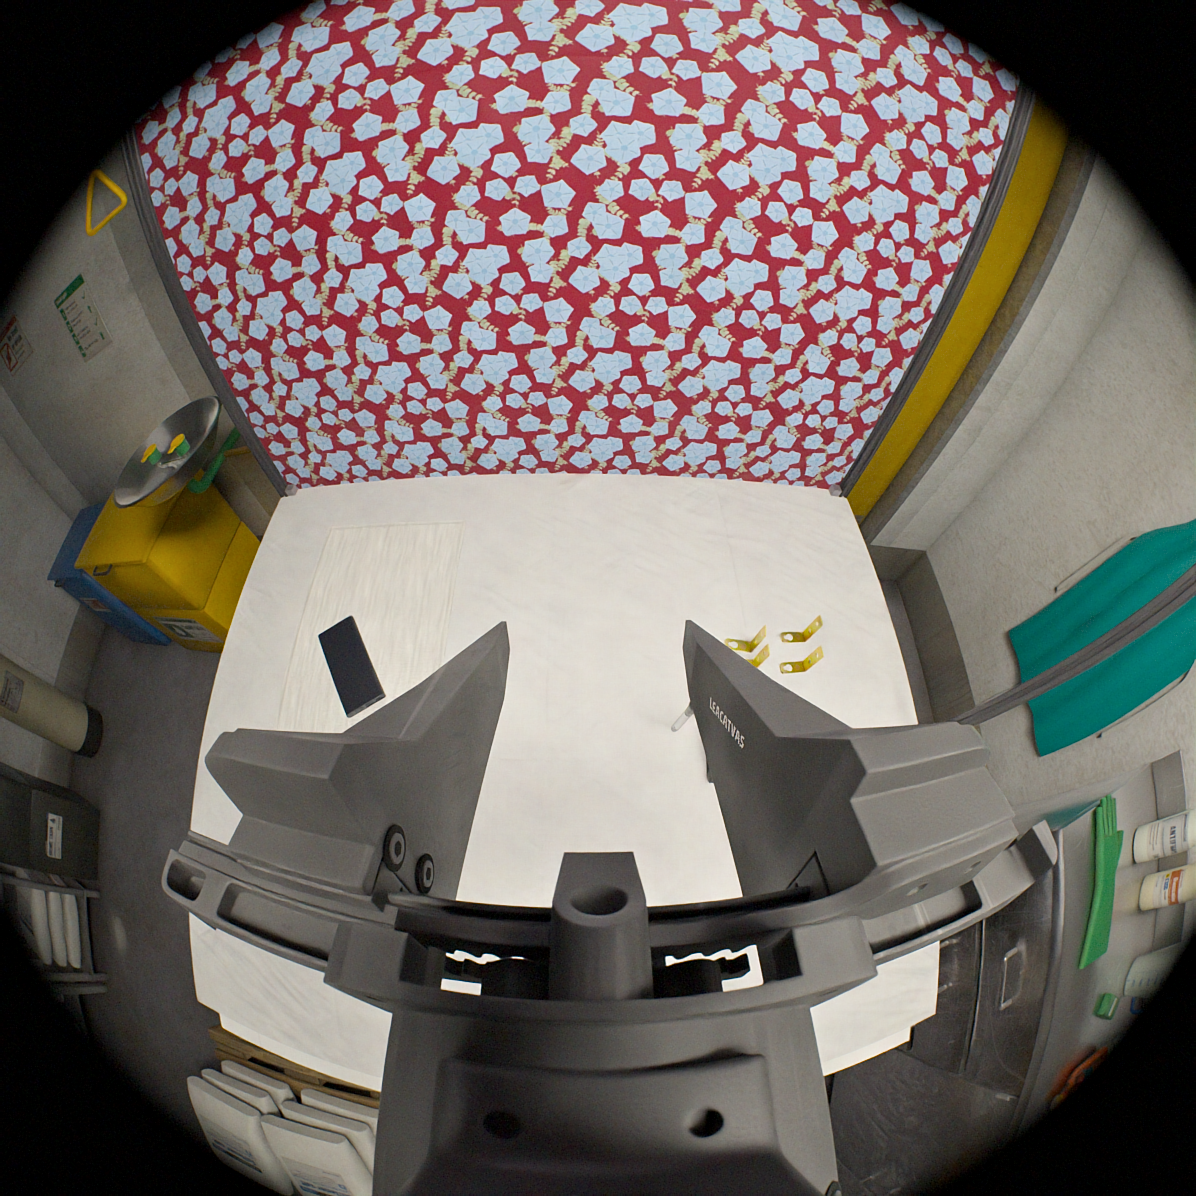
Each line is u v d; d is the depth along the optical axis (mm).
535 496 742
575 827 498
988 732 1088
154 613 1045
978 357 757
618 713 571
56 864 534
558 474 770
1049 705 806
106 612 1060
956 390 876
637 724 565
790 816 67
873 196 301
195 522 969
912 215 306
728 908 56
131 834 930
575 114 257
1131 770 471
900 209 305
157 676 1284
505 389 604
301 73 123
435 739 78
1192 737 292
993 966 412
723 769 97
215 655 1367
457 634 613
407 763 68
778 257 409
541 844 486
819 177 299
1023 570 970
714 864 480
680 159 307
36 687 713
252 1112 308
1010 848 52
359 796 53
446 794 83
